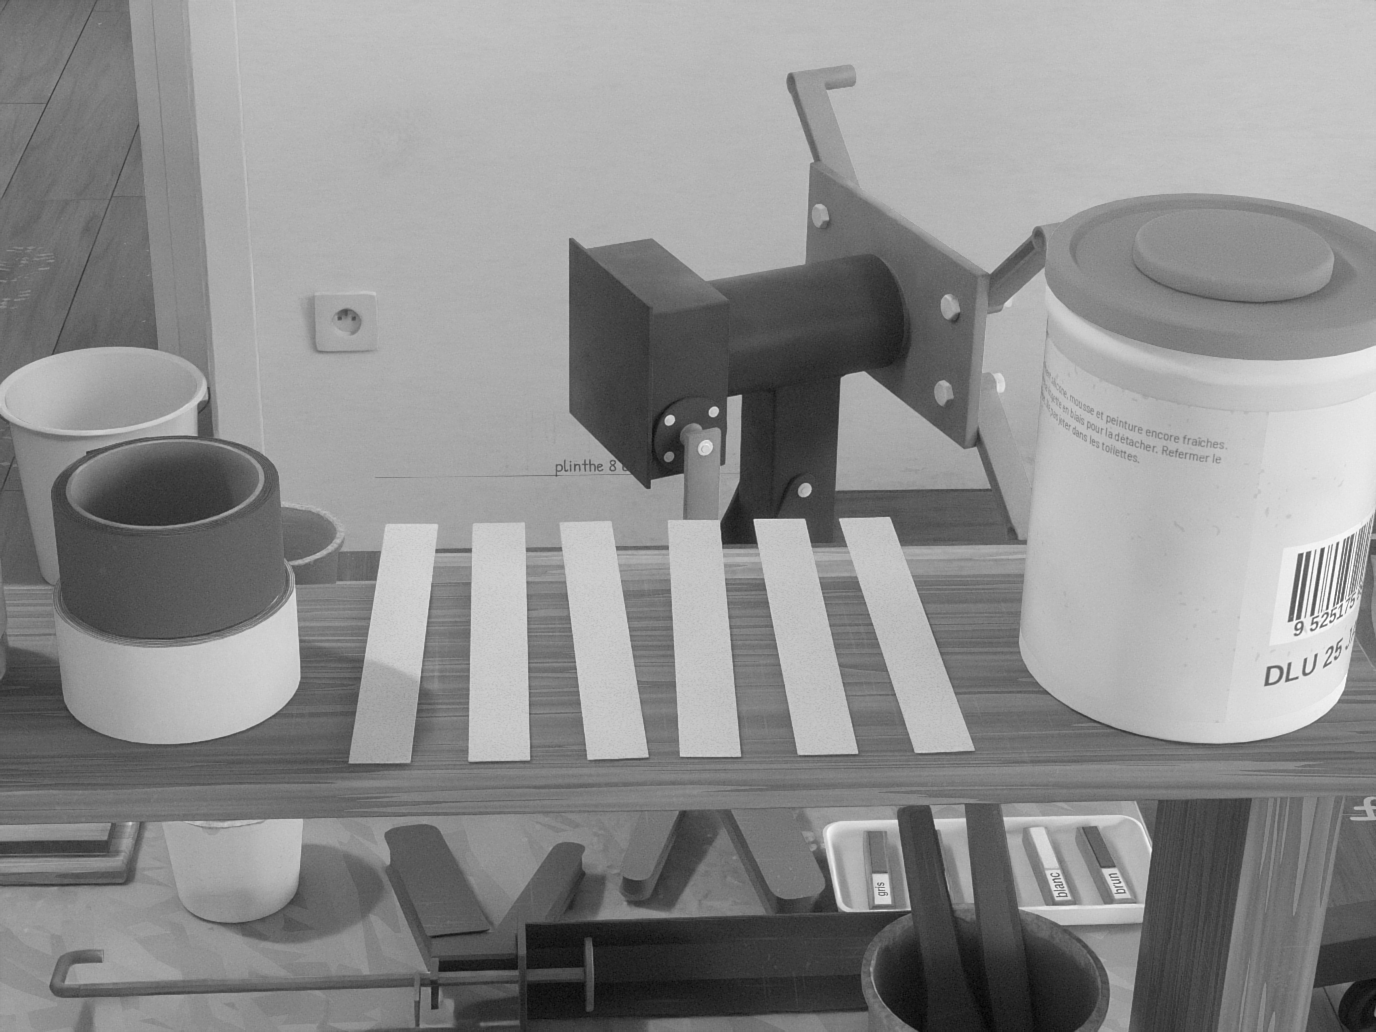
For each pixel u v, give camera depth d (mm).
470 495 3546
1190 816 1162
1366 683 1103
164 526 1006
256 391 3437
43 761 1029
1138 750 1052
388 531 1204
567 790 1027
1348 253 1044
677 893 1457
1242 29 3302
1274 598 1024
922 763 1040
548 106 3289
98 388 3536
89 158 4945
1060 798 1046
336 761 1033
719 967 1373
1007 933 1221
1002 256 3430
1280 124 3368
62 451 3314
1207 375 976
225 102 3245
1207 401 983
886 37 3275
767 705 1077
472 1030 1347
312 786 1019
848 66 2448
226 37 3206
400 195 3332
